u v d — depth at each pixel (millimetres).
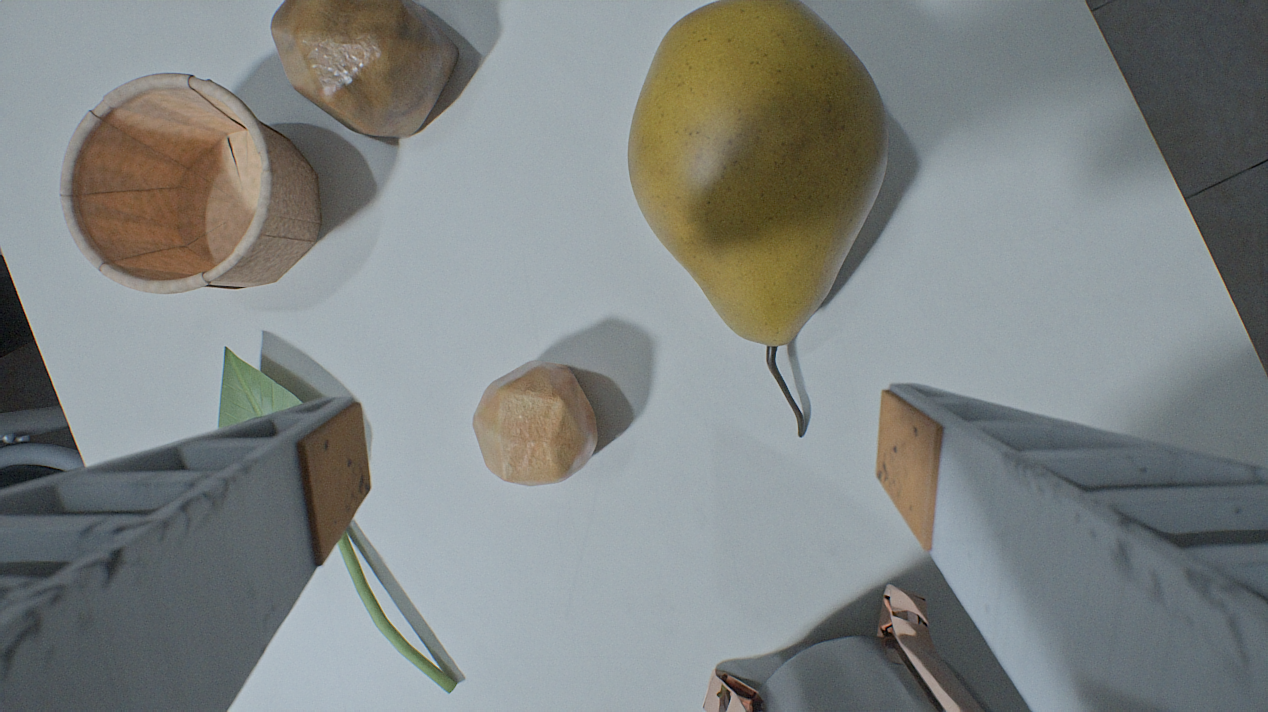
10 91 235
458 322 221
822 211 162
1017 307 207
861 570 210
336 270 224
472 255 221
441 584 220
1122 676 51
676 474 215
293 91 227
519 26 221
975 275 209
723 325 214
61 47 234
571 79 219
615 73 218
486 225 221
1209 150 1040
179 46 230
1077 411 206
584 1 219
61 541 56
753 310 181
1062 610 58
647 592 215
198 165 229
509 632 218
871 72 212
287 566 77
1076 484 68
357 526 223
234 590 66
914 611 199
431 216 222
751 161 155
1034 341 207
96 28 233
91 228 195
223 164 228
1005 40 209
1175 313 204
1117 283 205
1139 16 1051
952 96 210
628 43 218
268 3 228
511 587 218
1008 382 207
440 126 222
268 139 198
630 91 218
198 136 221
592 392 217
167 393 229
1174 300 204
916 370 210
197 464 77
